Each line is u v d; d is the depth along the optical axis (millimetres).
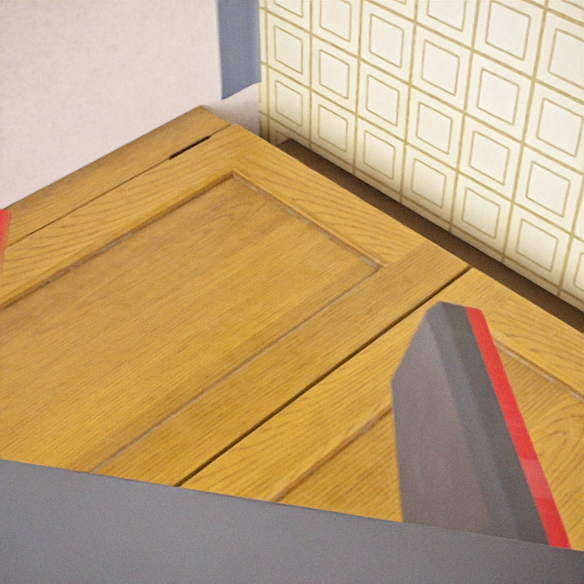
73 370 1035
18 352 1052
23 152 1213
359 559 110
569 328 1062
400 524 115
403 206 1341
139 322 1081
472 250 1282
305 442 962
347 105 1327
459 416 155
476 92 1162
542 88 1094
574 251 1173
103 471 940
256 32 1378
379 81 1264
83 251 1146
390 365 1027
